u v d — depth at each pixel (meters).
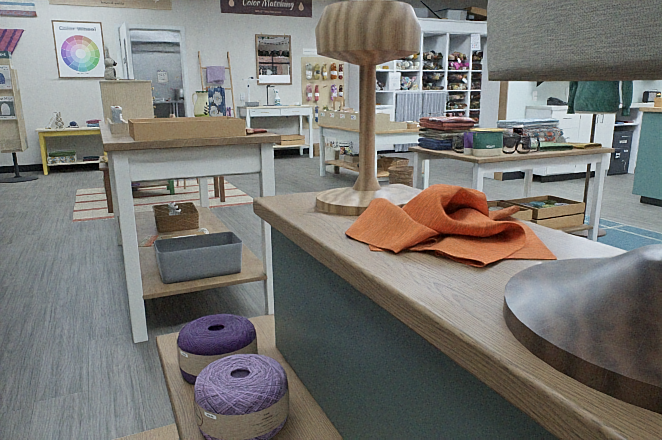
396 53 0.619
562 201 3.699
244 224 4.324
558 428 0.264
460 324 0.344
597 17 0.244
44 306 2.694
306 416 0.635
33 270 3.244
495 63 0.341
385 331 0.467
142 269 2.587
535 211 3.382
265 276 2.487
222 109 2.959
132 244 2.192
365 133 0.676
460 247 0.492
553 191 5.598
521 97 6.131
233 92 8.348
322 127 6.545
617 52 0.238
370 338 0.497
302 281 0.659
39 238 3.961
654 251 0.333
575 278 0.350
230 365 0.629
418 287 0.409
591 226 3.536
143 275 2.502
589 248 0.504
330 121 6.237
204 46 8.005
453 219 0.545
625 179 6.299
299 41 8.622
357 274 0.462
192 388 0.697
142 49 11.583
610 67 0.243
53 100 7.308
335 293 0.564
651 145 4.821
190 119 2.493
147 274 2.516
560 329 0.297
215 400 0.568
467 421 0.368
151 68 11.780
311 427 0.614
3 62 6.236
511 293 0.356
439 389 0.397
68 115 7.428
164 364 0.760
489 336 0.327
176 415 0.641
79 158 7.612
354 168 6.026
